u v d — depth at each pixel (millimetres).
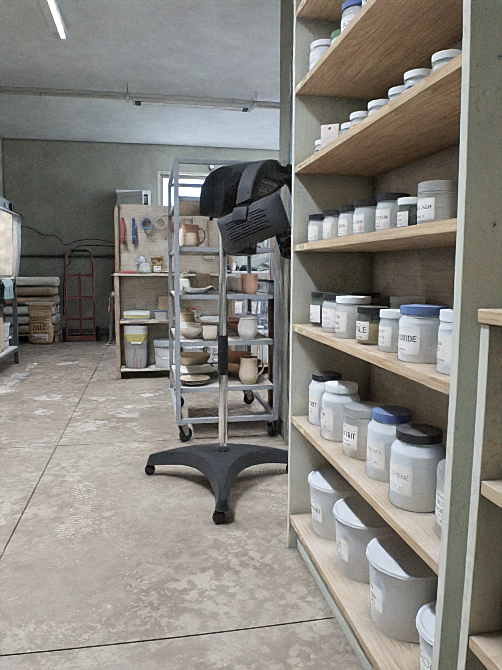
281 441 2909
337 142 1267
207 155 7587
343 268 1708
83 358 5586
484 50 739
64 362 5335
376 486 1161
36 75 4740
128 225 4582
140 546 1781
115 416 3381
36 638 1313
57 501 2121
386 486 1161
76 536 1841
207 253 3184
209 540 1828
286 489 2266
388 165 1499
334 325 1462
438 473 934
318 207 1670
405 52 1287
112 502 2122
